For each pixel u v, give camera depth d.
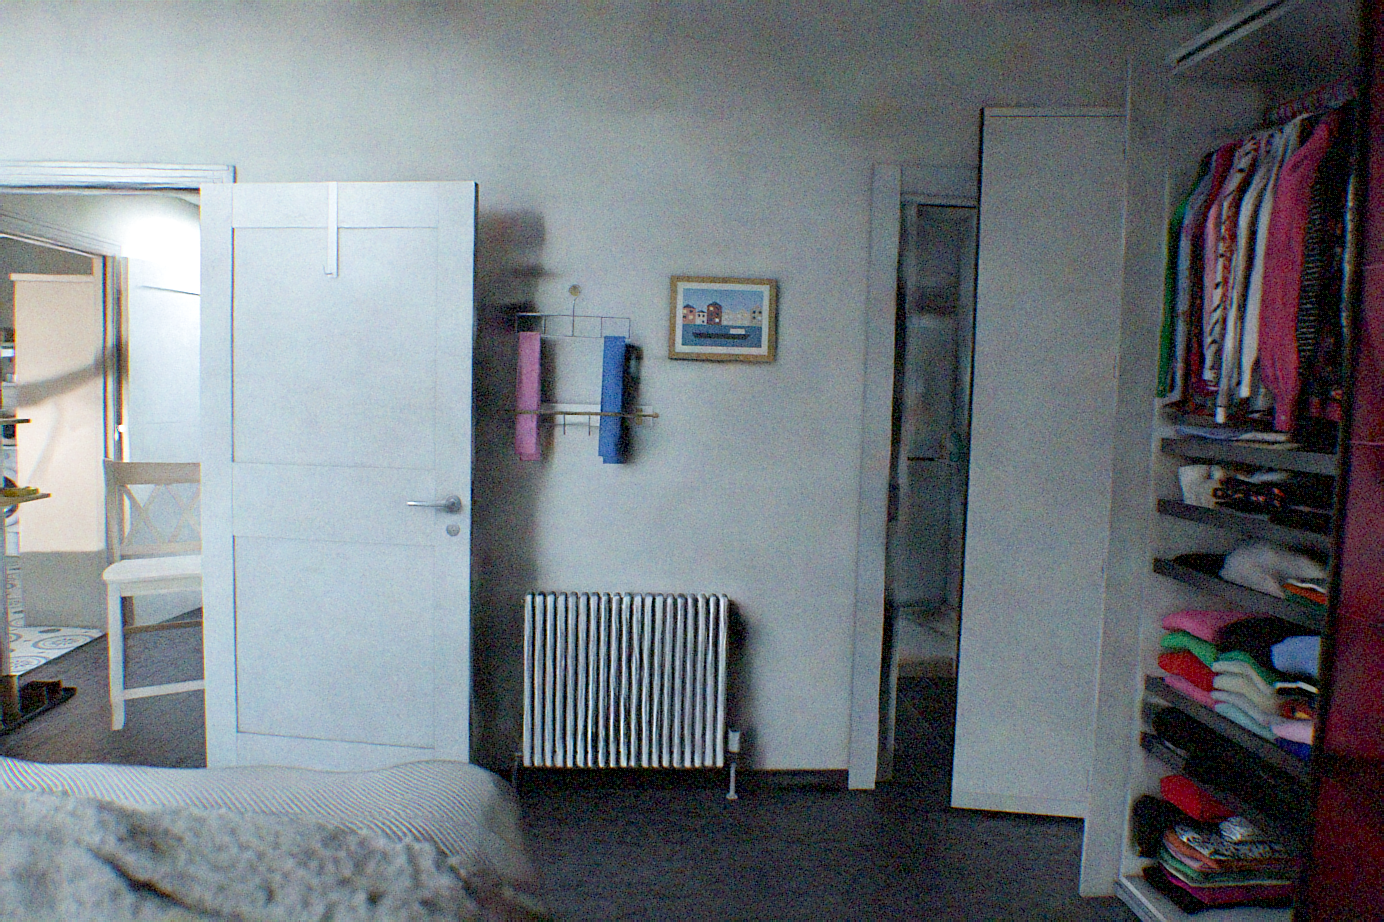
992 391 3.050
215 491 3.035
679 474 3.230
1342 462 1.779
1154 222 2.497
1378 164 1.704
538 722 3.150
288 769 1.896
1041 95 3.222
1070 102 3.231
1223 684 2.245
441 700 2.999
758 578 3.275
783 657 3.302
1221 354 2.247
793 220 3.194
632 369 3.193
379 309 2.943
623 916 2.488
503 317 3.151
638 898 2.580
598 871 2.721
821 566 3.288
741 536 3.260
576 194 3.138
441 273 2.905
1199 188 2.402
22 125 2.995
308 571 3.028
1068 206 2.972
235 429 3.022
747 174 3.173
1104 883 2.626
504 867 1.444
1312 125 2.061
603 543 3.229
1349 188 1.837
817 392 3.243
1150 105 2.473
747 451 3.240
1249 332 2.168
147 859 1.227
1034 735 3.097
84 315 4.966
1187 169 2.474
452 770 1.881
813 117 3.174
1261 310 2.112
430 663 3.004
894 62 3.179
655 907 2.537
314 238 2.951
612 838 2.926
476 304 2.936
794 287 3.211
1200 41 2.305
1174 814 2.484
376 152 3.083
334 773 1.897
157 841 1.296
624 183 3.146
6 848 1.189
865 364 3.247
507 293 3.146
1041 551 3.056
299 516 3.009
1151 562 2.546
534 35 3.091
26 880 1.160
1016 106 3.219
